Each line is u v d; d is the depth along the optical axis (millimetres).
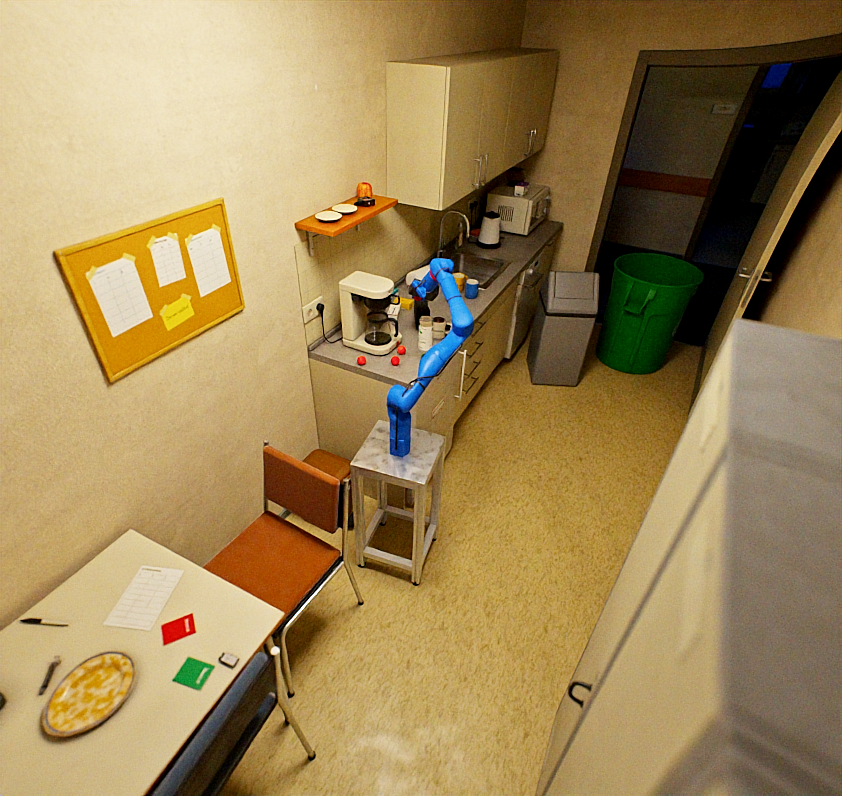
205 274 1818
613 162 3949
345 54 2148
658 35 3470
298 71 1943
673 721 543
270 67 1821
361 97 2328
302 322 2430
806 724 423
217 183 1764
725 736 414
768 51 3301
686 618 603
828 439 702
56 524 1613
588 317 3550
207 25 1572
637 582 1082
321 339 2578
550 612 2430
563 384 3906
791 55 3277
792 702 434
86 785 1266
